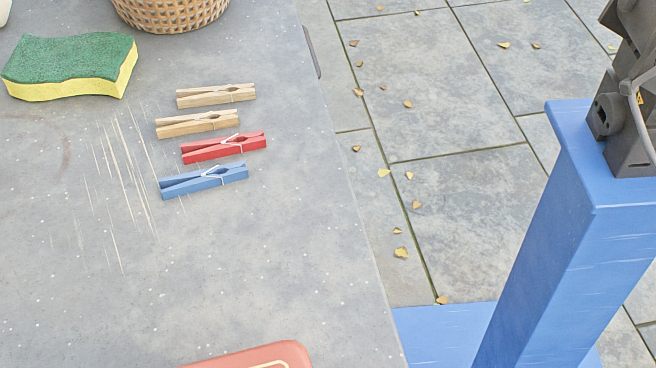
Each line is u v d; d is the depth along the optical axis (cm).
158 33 66.2
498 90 189.0
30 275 47.4
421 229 155.6
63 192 52.6
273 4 70.0
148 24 65.2
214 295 46.3
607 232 66.5
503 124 179.1
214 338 44.1
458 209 159.6
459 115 181.6
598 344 135.8
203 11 65.4
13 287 46.8
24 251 48.8
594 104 61.5
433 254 150.8
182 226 50.4
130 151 55.6
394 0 218.5
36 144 56.2
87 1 70.4
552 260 75.0
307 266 48.0
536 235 79.5
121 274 47.5
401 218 157.6
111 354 43.4
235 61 63.6
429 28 208.1
